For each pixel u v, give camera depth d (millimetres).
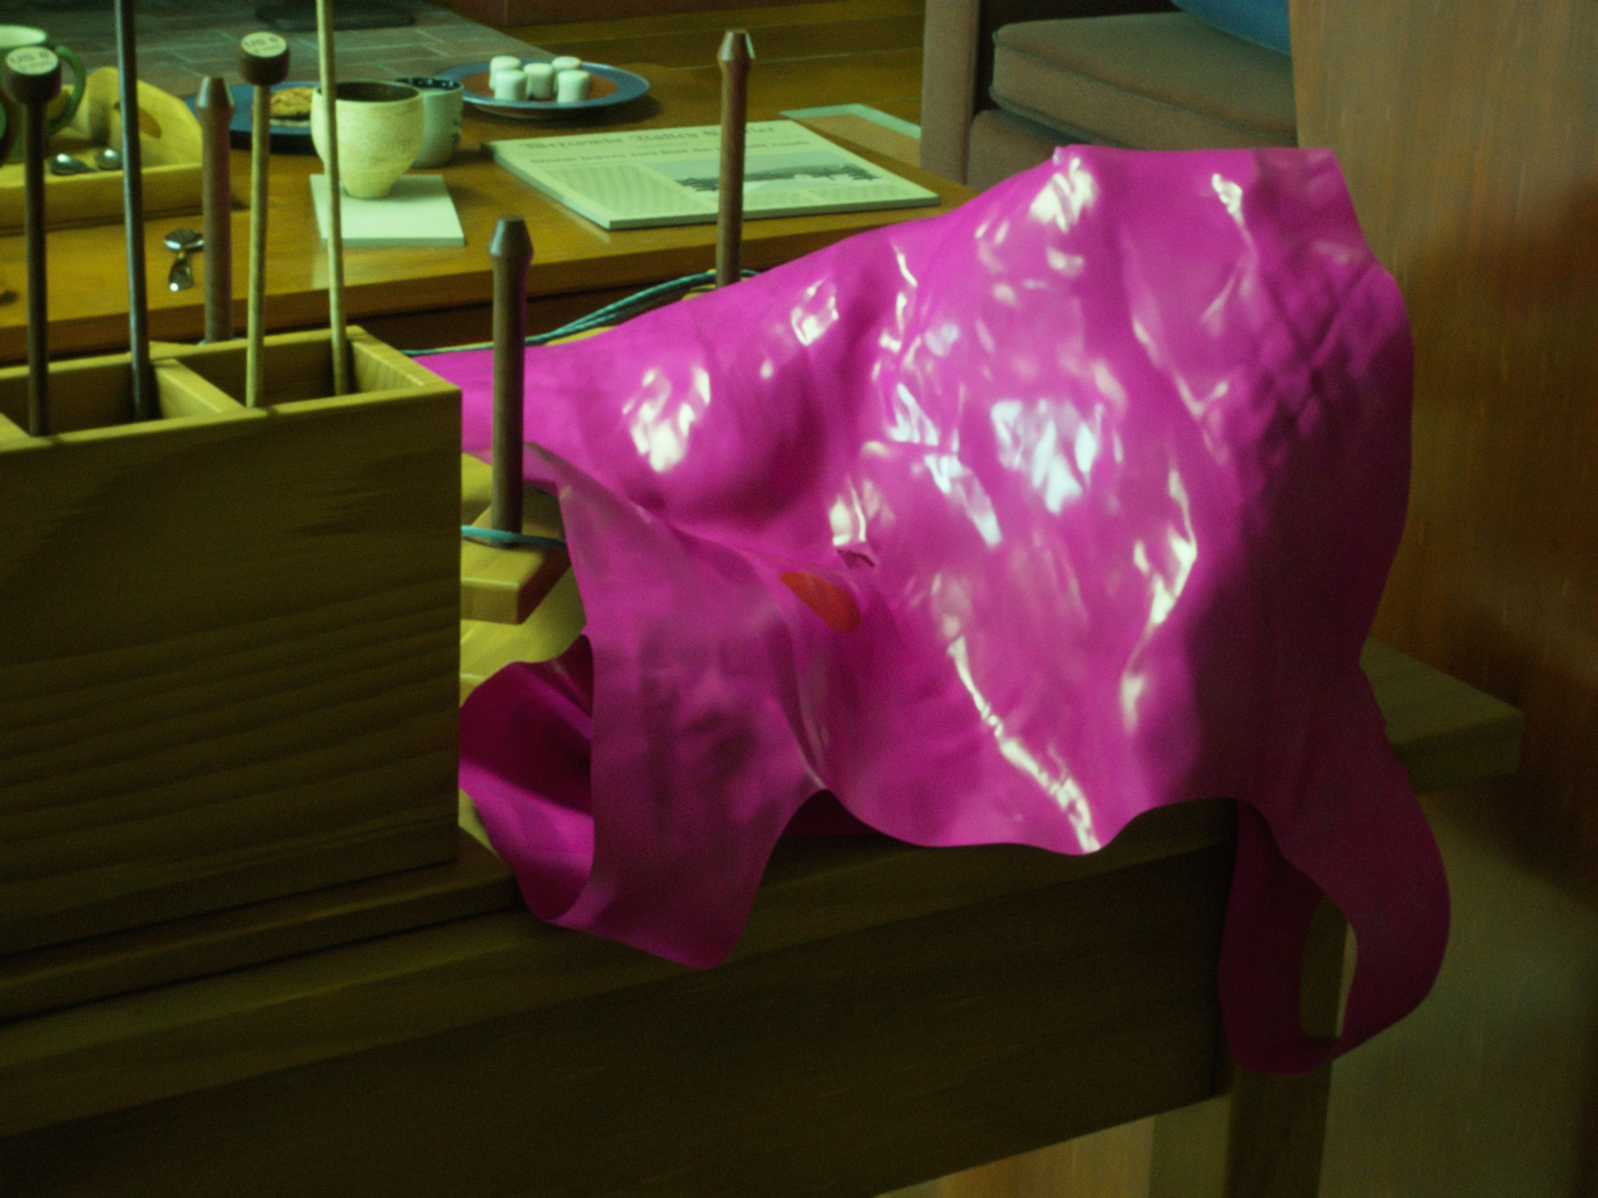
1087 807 1031
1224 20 3423
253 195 850
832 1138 1091
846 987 1074
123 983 902
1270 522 1051
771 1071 1068
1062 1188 1502
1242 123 3193
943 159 3628
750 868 952
